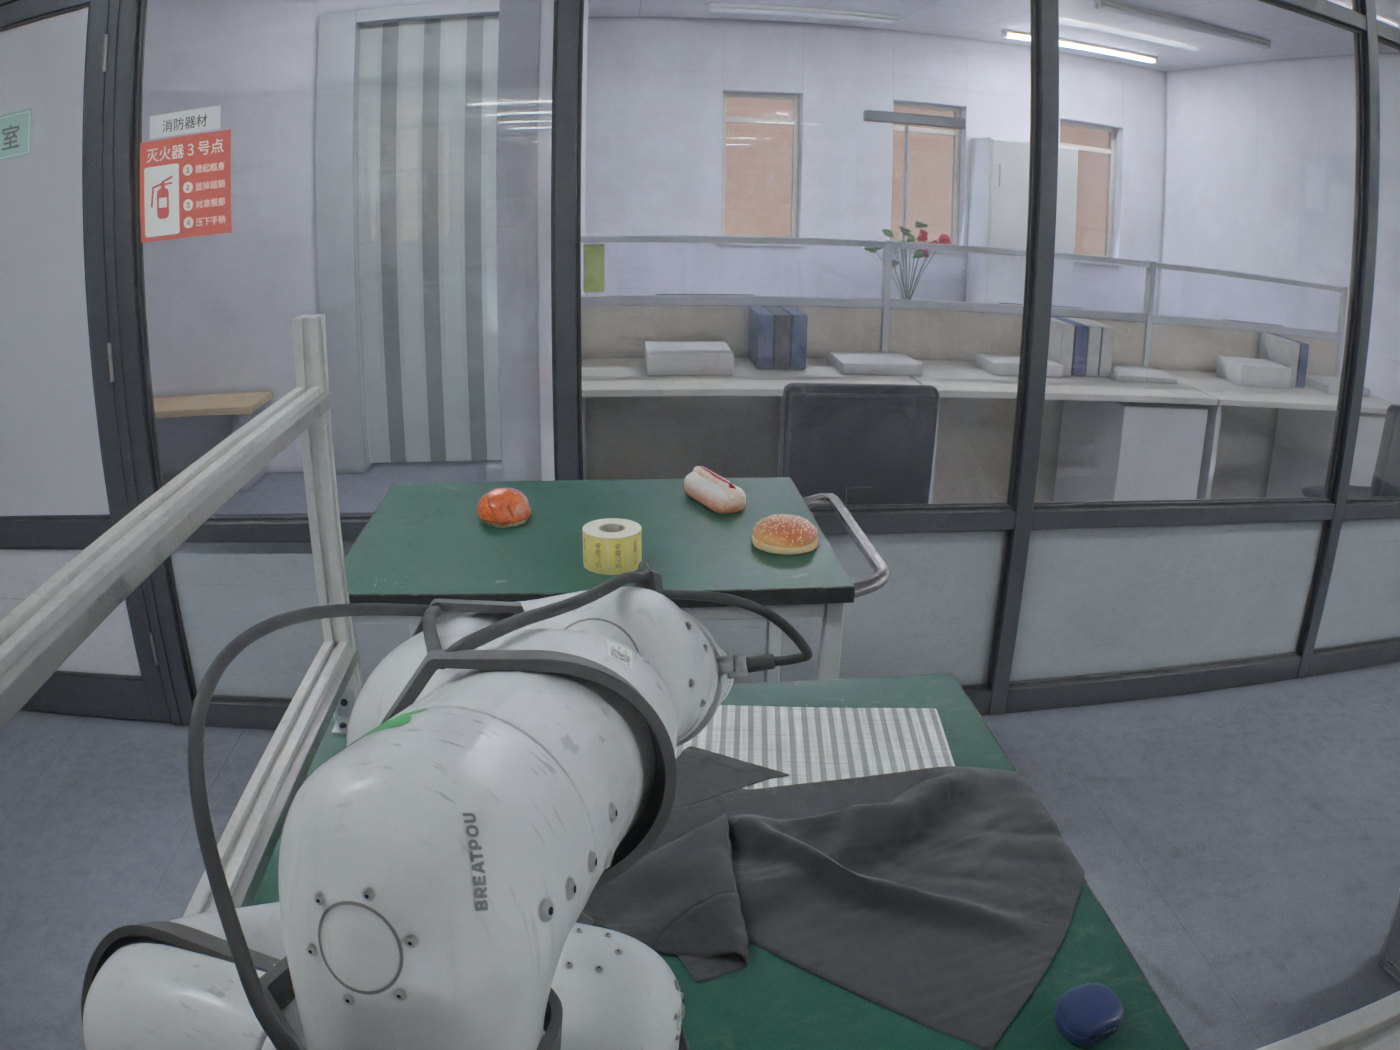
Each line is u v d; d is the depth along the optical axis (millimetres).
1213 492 4235
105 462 2262
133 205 2091
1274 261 5852
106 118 1987
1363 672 2838
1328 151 5058
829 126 6923
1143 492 3562
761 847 905
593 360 3735
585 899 254
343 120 4365
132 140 2034
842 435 2638
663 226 7054
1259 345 4007
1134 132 7092
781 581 1584
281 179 4464
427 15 4247
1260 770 2350
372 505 4436
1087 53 6713
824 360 3810
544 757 256
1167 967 1688
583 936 427
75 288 2130
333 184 4460
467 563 1632
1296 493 3974
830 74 6799
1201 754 2458
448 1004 199
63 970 1521
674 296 3750
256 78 4281
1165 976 1664
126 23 1919
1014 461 2521
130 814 2081
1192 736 2553
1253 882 1906
